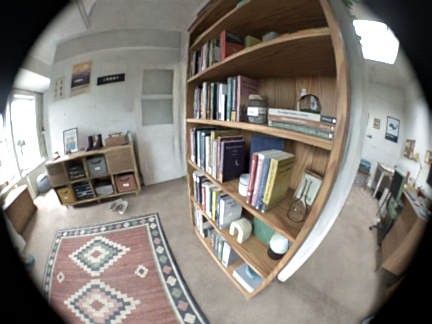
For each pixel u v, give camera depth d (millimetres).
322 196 227
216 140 593
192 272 797
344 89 141
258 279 589
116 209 1363
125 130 1641
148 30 1174
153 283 638
